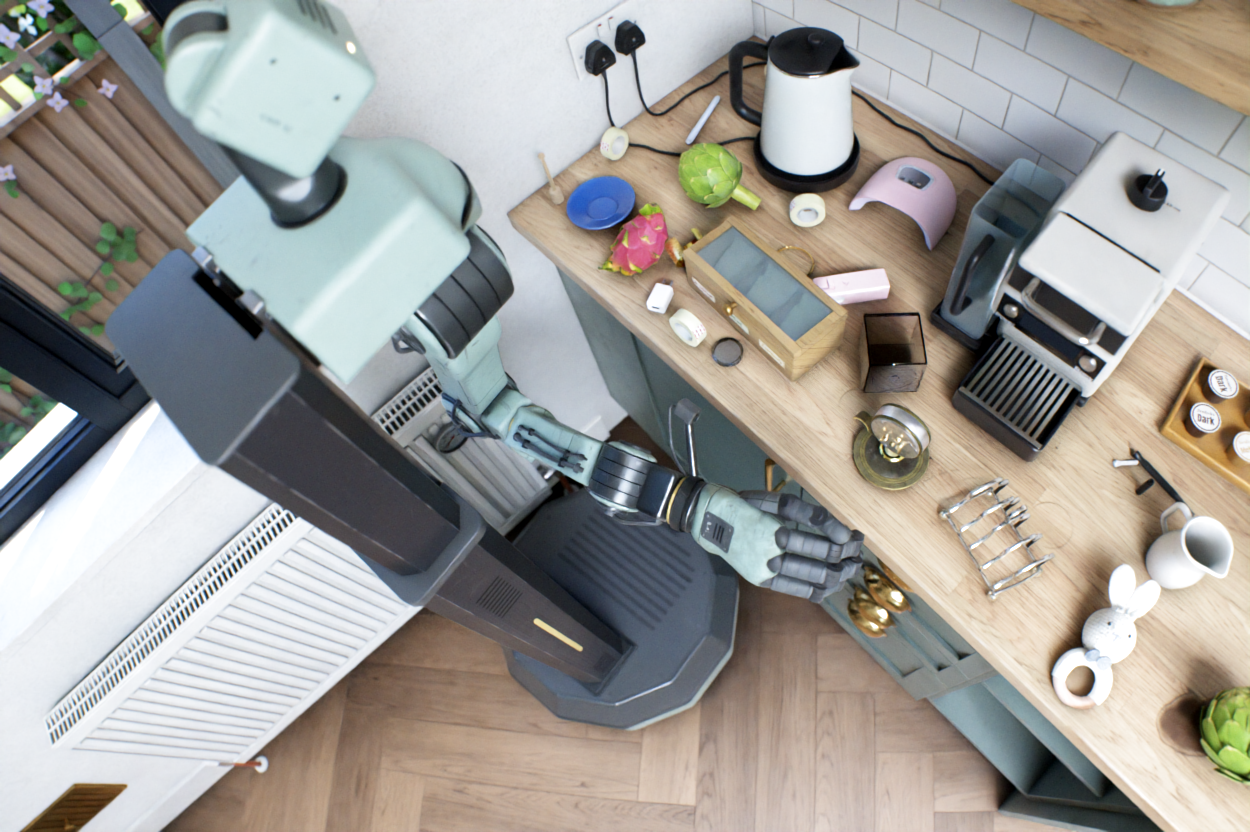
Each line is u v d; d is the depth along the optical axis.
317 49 0.377
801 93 0.971
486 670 1.805
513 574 0.850
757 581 0.725
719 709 1.655
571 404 1.806
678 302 1.075
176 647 1.202
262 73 0.370
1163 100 0.758
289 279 0.477
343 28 0.428
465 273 0.636
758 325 0.950
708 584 1.533
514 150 1.151
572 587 1.589
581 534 1.638
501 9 0.952
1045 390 0.848
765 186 1.142
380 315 0.510
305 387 0.480
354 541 0.617
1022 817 1.284
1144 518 0.799
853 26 1.109
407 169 0.526
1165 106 0.761
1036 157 0.993
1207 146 0.749
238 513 1.254
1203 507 0.786
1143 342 0.897
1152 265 0.645
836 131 1.030
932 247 1.023
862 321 1.000
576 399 1.806
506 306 1.400
